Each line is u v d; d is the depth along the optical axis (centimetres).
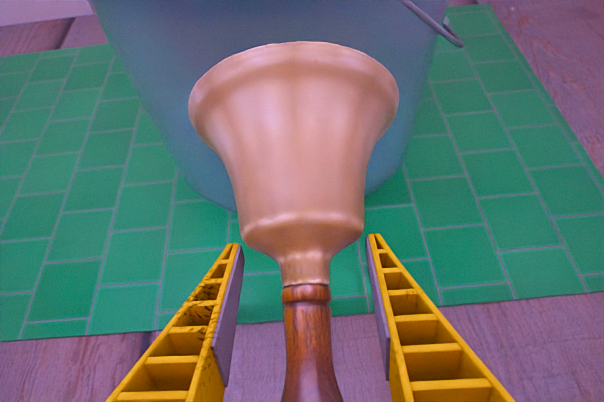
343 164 14.2
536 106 45.2
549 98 45.8
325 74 13.7
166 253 37.8
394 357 10.3
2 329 34.6
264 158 14.1
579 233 35.6
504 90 47.1
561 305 32.3
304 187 13.6
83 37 61.9
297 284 14.1
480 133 43.5
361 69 14.0
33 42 62.4
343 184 14.1
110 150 46.4
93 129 48.8
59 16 65.8
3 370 32.8
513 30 54.2
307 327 13.6
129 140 47.1
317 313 13.8
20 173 45.5
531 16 55.8
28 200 43.0
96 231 39.9
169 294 35.4
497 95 46.7
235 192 15.3
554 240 35.4
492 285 33.5
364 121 14.9
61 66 57.3
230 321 13.1
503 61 50.2
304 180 13.7
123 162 45.1
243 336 33.0
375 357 31.2
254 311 33.9
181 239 38.6
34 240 39.9
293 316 13.9
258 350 32.2
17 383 32.1
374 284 13.1
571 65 49.2
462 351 10.1
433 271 34.7
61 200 42.6
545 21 54.9
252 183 14.3
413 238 36.7
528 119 44.1
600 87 46.5
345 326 32.8
